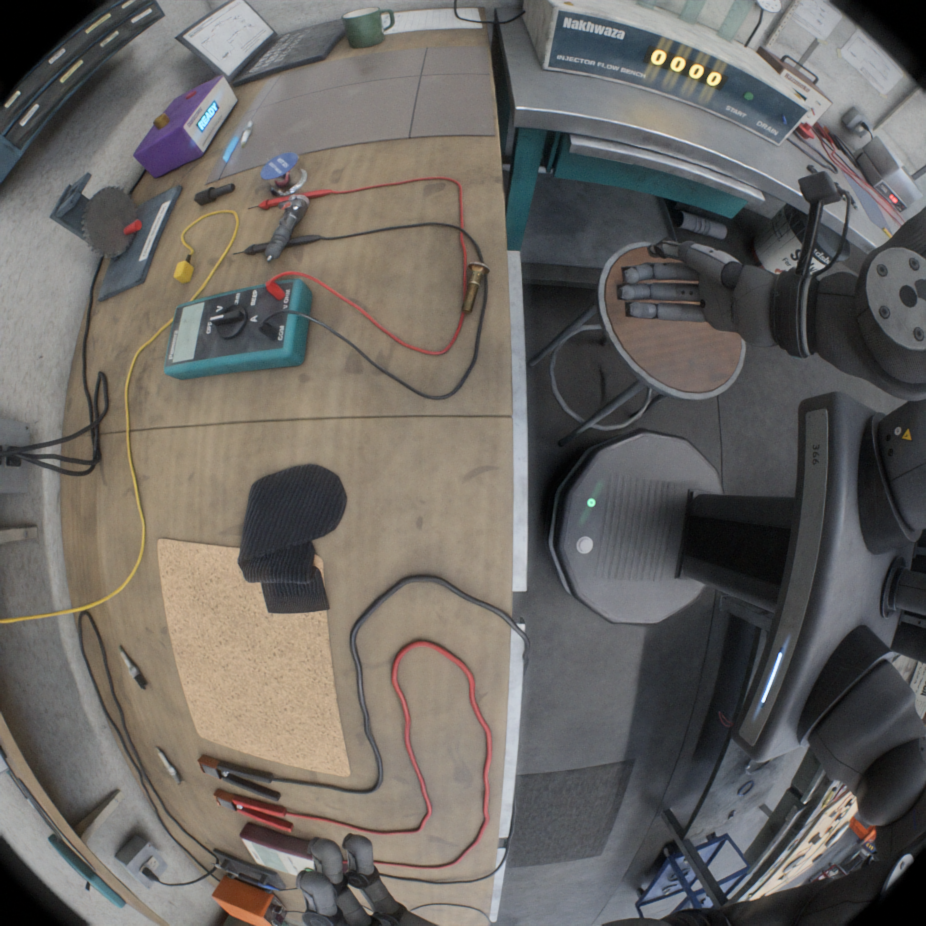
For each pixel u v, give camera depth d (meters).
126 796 0.279
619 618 0.977
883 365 0.094
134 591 0.340
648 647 1.223
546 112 0.370
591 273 0.998
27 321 0.235
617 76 0.353
